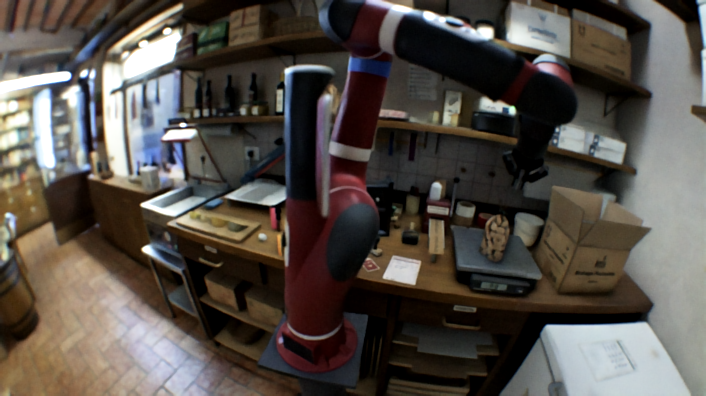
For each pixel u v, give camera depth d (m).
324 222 0.453
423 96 1.193
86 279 1.424
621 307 0.602
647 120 0.683
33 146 1.648
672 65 0.447
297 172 0.404
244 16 0.994
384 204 1.038
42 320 0.751
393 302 0.831
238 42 1.056
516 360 1.264
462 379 1.119
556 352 0.523
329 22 0.381
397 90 1.214
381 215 1.104
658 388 0.278
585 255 0.650
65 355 0.683
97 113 1.933
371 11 0.344
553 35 0.725
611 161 0.825
